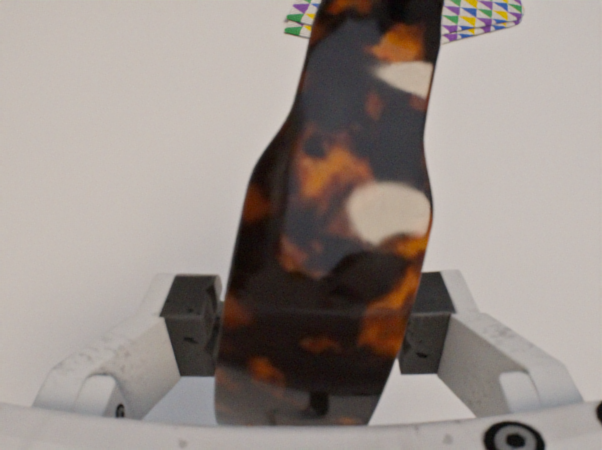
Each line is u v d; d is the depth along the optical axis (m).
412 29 0.074
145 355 0.082
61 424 0.052
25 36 0.371
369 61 0.076
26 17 0.384
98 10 0.390
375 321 0.073
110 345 0.076
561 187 0.340
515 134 0.359
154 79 0.352
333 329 0.074
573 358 0.277
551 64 0.409
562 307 0.293
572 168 0.350
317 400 0.080
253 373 0.079
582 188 0.342
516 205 0.327
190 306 0.087
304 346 0.075
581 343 0.282
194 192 0.309
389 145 0.074
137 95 0.344
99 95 0.341
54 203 0.296
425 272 0.096
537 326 0.286
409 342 0.088
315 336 0.074
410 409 0.257
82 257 0.281
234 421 0.090
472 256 0.305
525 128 0.364
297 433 0.053
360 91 0.076
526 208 0.327
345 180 0.072
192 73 0.358
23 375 0.243
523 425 0.051
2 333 0.252
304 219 0.072
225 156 0.324
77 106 0.335
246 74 0.361
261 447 0.051
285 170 0.073
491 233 0.314
